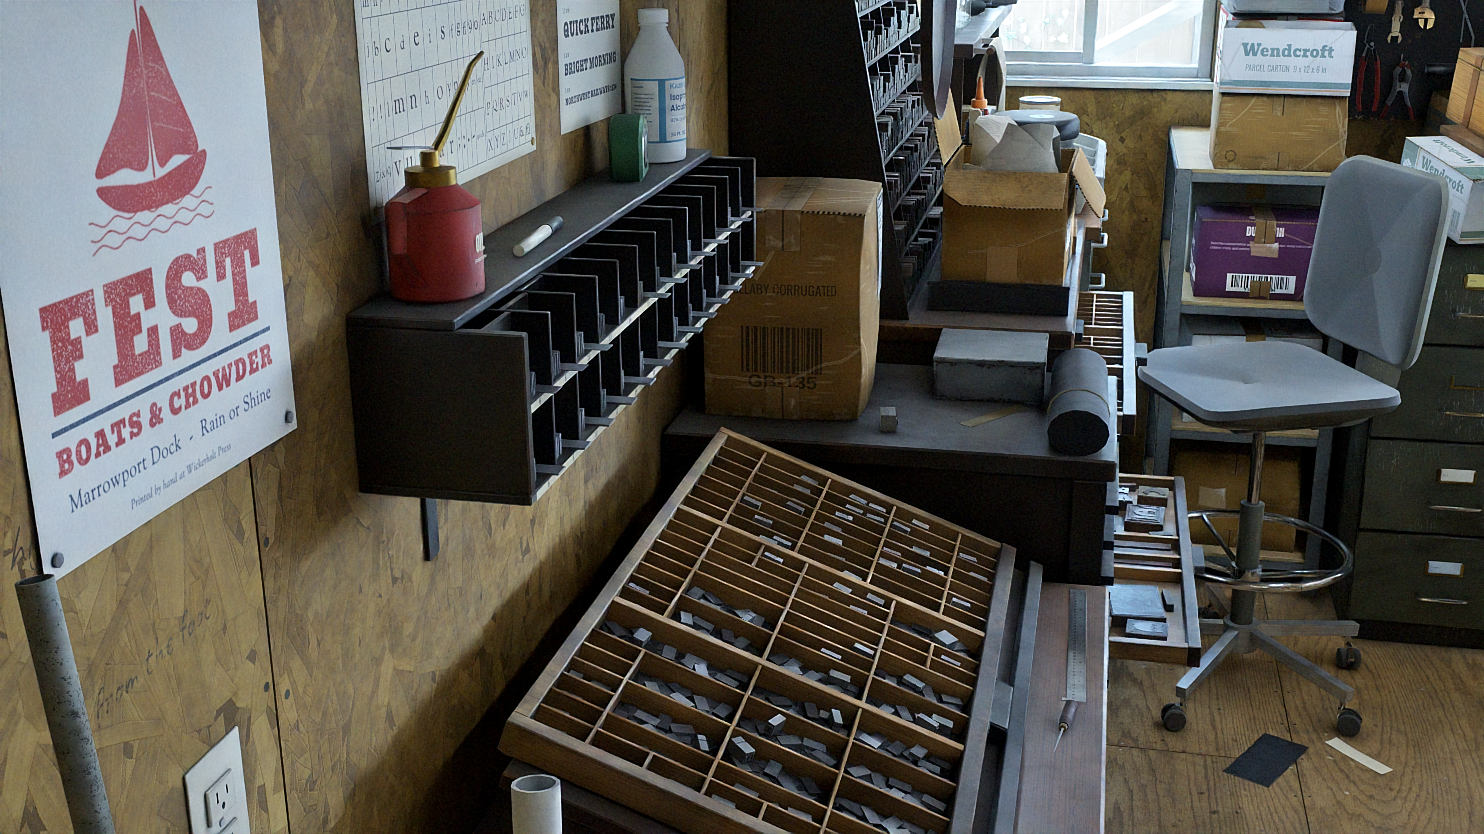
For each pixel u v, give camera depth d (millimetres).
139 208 999
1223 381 3565
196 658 1101
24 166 892
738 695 1596
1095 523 2158
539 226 1608
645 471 2196
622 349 1601
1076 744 1774
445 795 1559
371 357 1291
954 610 1927
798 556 1903
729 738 1540
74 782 778
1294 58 3812
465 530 1567
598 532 1999
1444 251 3647
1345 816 3234
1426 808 3260
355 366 1297
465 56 1492
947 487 2207
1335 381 3503
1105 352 2958
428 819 1521
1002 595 1990
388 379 1294
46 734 944
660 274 1705
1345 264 3611
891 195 2551
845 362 2262
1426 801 3284
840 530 2035
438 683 1524
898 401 2376
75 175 936
